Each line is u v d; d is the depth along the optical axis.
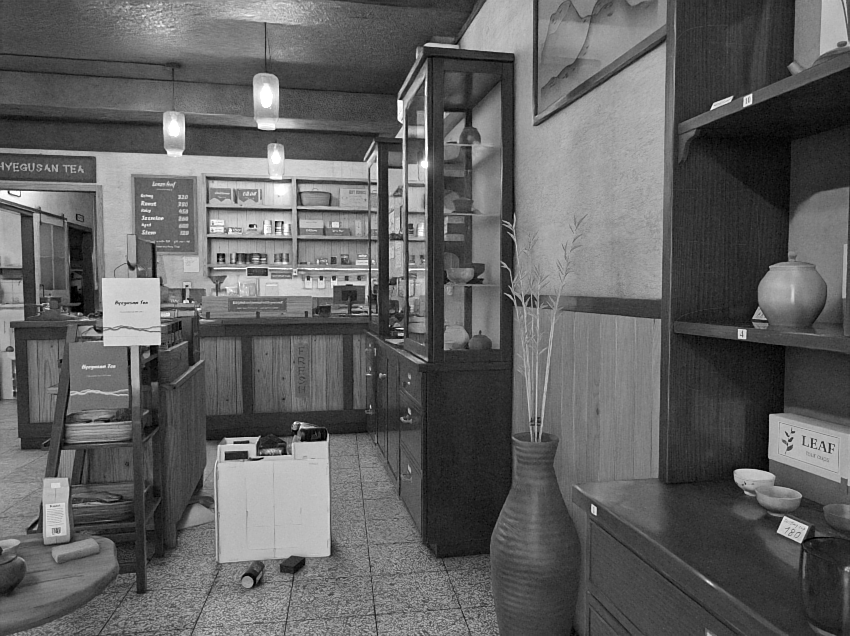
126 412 2.507
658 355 1.588
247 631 2.093
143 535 2.340
